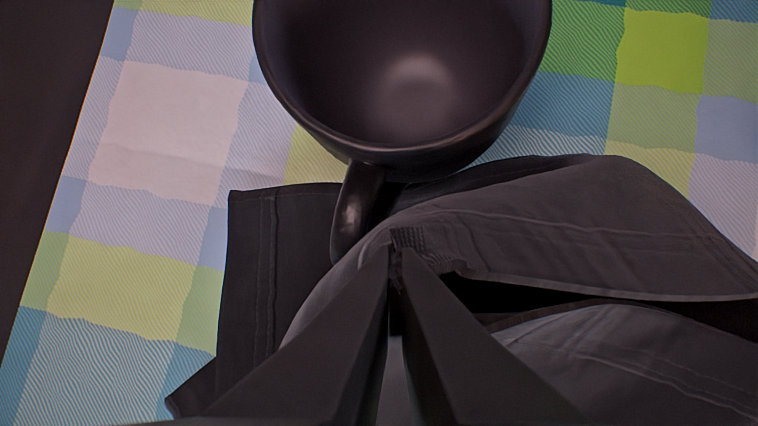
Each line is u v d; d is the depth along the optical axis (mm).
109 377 260
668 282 161
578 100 259
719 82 253
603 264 154
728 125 249
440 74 259
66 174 279
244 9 285
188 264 265
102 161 278
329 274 150
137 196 273
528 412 73
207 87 279
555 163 249
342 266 141
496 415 72
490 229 143
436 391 83
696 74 255
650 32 261
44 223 277
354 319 95
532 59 167
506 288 219
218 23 285
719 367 203
